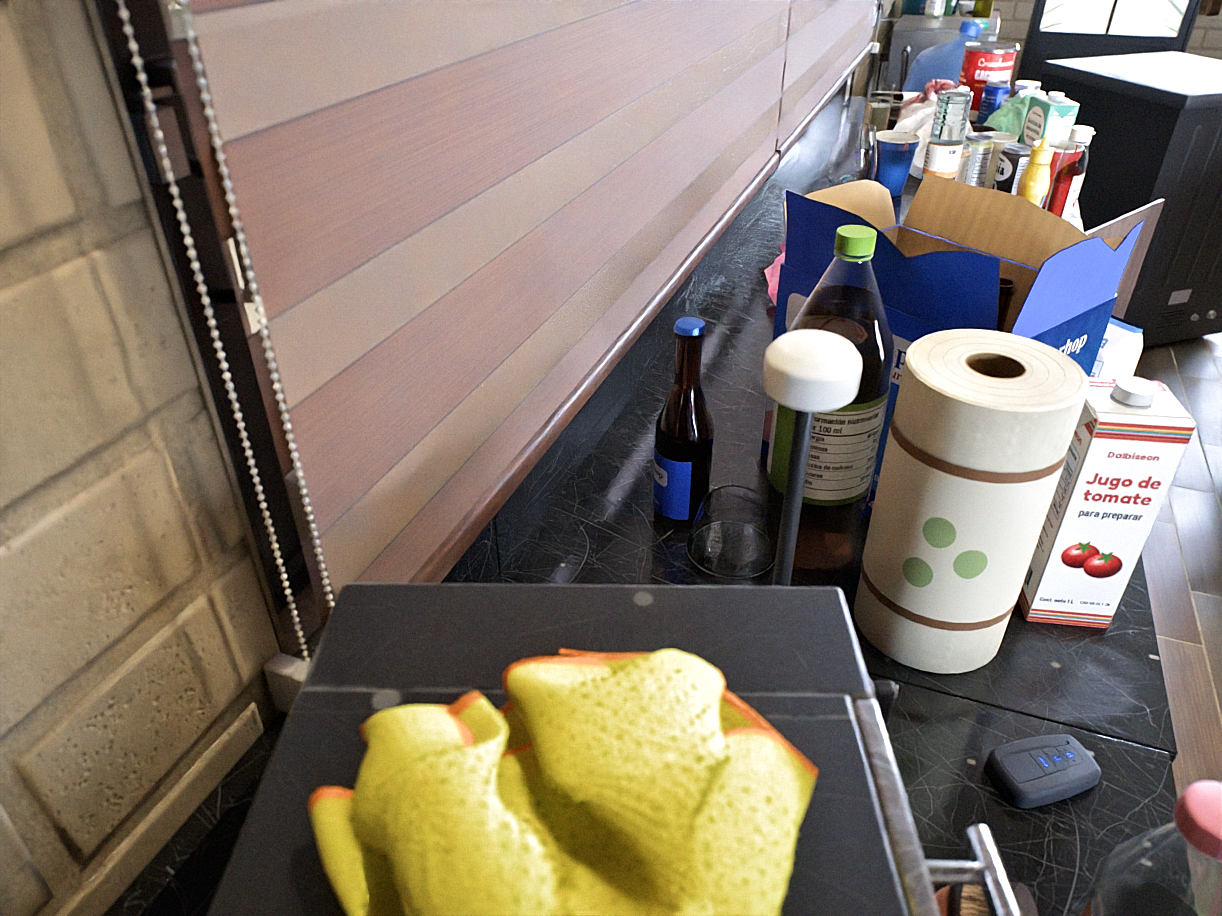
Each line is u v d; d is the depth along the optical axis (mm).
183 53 390
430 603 477
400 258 552
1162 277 3097
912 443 681
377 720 360
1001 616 742
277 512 630
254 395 584
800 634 457
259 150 422
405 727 340
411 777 310
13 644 411
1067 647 796
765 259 1592
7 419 385
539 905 270
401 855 289
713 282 1490
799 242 892
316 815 335
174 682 514
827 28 1887
